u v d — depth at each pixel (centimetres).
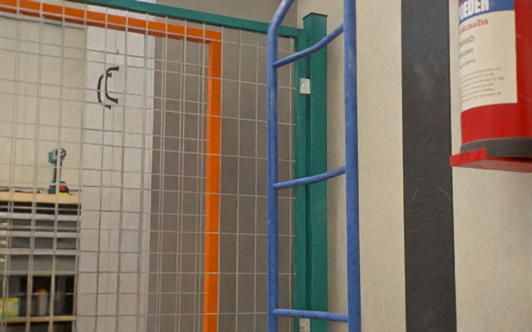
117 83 249.6
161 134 195.8
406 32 181.7
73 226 395.8
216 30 222.5
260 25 202.6
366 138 195.2
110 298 240.2
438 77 169.5
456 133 163.3
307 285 200.9
